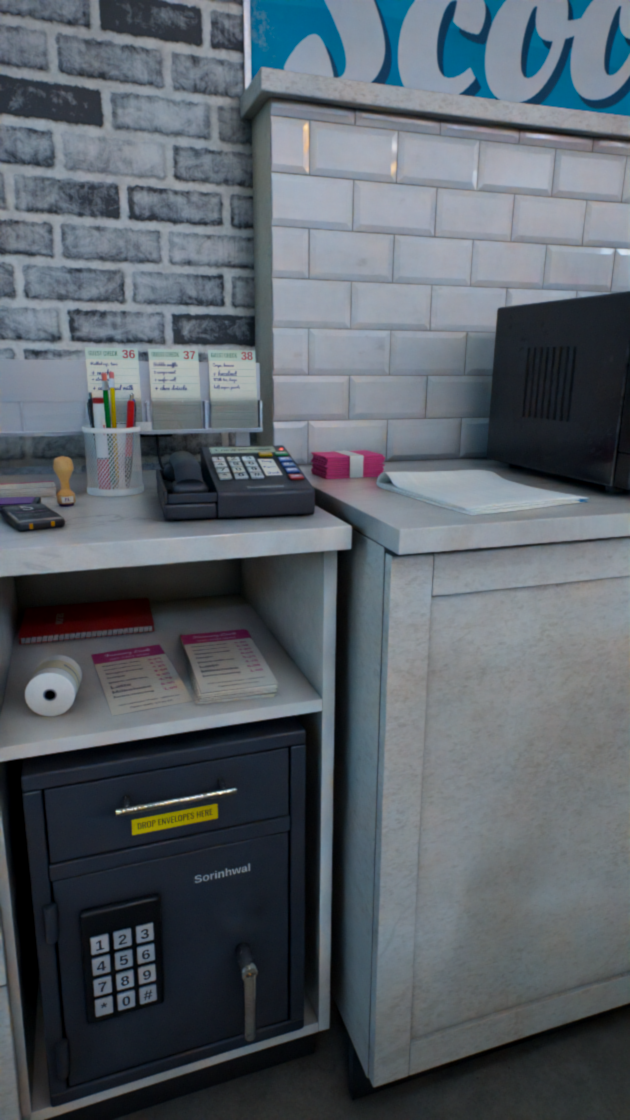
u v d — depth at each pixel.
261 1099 1.115
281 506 0.909
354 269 1.230
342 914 1.092
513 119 1.235
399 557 0.828
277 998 1.065
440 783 0.938
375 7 1.249
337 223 1.203
